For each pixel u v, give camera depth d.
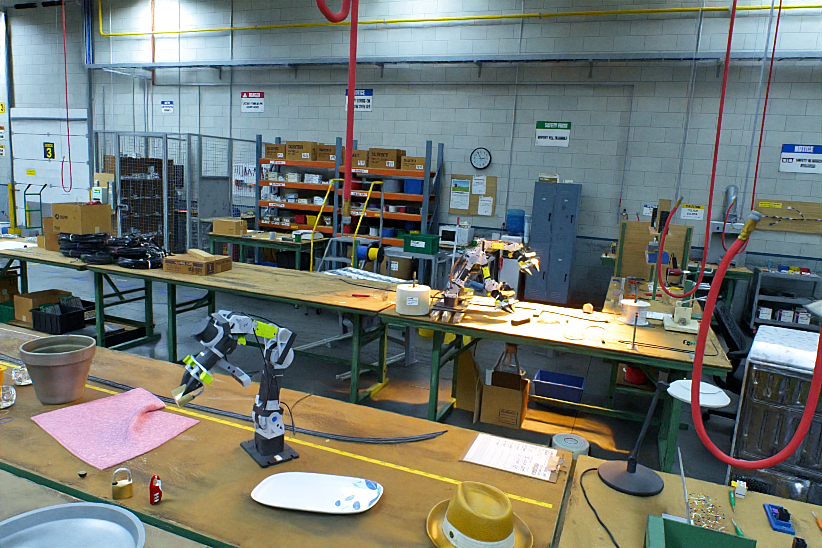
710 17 7.335
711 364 3.101
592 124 8.051
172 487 1.607
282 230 9.798
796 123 7.153
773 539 1.524
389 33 8.961
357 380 4.284
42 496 1.523
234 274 4.760
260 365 5.150
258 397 1.807
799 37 7.012
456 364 4.492
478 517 1.383
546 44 8.125
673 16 7.489
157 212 9.819
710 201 3.036
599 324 3.844
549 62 8.095
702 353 1.246
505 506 1.439
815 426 3.042
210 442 1.882
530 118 8.353
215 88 10.313
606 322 3.883
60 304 5.592
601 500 1.673
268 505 1.531
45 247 5.368
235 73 10.112
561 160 8.276
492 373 4.156
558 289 8.069
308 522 1.488
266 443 1.789
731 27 2.888
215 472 1.701
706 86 7.464
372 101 9.228
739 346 4.397
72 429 1.898
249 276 4.713
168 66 10.494
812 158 7.140
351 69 1.436
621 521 1.573
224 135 10.384
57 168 11.988
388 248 7.263
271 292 4.168
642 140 7.842
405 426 2.092
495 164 8.638
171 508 1.509
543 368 5.534
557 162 8.301
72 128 11.665
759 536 1.535
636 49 7.708
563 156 8.258
